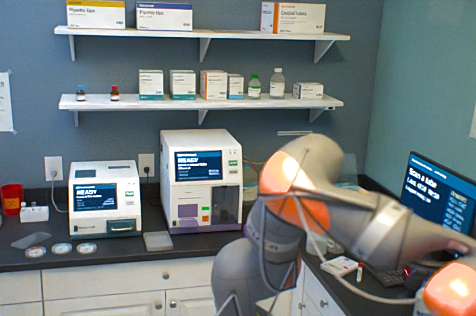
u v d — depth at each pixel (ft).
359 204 3.392
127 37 8.565
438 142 8.024
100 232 7.727
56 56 8.395
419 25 8.406
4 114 8.449
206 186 7.881
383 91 9.515
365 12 9.395
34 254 7.183
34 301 7.321
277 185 3.518
